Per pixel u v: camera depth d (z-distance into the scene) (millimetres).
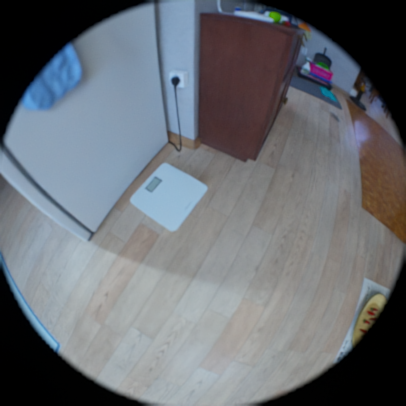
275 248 823
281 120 1251
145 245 818
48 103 295
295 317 667
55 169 459
